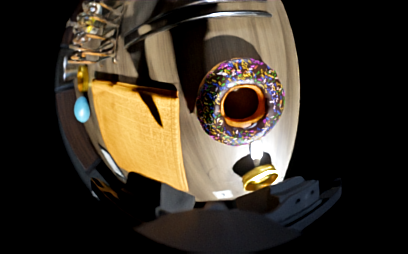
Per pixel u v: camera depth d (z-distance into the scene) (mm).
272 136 144
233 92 126
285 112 138
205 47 114
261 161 153
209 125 98
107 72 102
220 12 107
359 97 596
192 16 105
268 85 94
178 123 118
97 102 93
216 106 96
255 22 113
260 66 92
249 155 147
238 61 92
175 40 109
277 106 99
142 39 102
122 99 100
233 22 111
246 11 109
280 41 119
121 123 106
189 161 140
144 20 98
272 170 127
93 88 84
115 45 89
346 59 967
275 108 98
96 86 85
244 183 130
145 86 110
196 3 98
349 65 1004
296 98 136
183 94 121
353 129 494
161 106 107
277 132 143
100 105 96
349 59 983
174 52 112
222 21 110
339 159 498
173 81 117
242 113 131
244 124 110
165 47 109
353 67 1042
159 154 119
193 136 132
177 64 114
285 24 115
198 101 96
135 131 111
